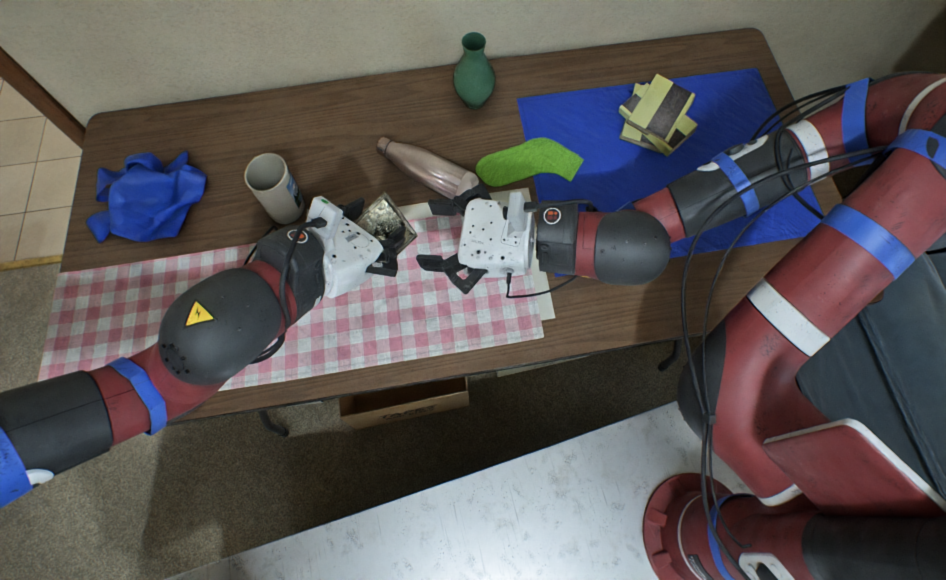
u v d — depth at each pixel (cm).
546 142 120.9
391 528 92.5
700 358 68.5
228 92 129.3
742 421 63.5
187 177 113.2
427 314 105.2
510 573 89.7
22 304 185.1
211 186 117.0
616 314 105.4
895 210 55.9
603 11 126.6
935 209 55.0
